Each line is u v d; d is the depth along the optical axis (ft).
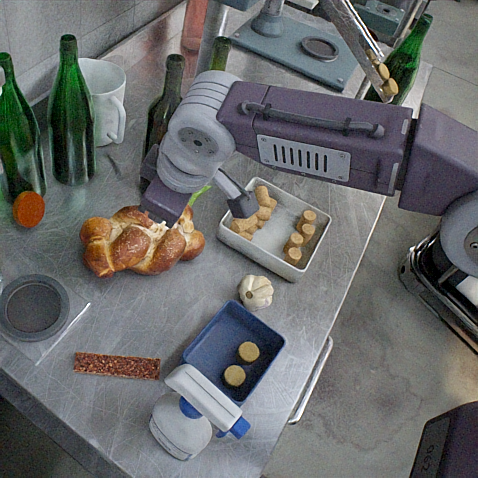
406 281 5.635
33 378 2.100
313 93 1.208
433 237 5.589
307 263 2.505
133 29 3.843
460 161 0.965
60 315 2.266
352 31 2.671
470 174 0.958
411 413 4.583
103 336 2.278
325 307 2.462
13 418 4.353
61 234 2.693
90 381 2.113
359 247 2.761
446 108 8.577
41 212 2.726
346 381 4.817
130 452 1.903
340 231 2.841
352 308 5.462
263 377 2.175
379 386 4.786
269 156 1.273
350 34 2.562
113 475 3.472
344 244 2.771
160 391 2.102
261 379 2.015
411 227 6.418
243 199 1.565
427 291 5.675
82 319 2.334
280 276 2.589
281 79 3.952
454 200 1.019
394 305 5.513
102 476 3.461
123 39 3.791
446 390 4.767
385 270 5.876
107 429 1.965
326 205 2.985
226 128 1.280
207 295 2.480
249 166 3.188
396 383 4.814
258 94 1.265
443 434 1.539
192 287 2.509
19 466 4.050
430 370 4.929
